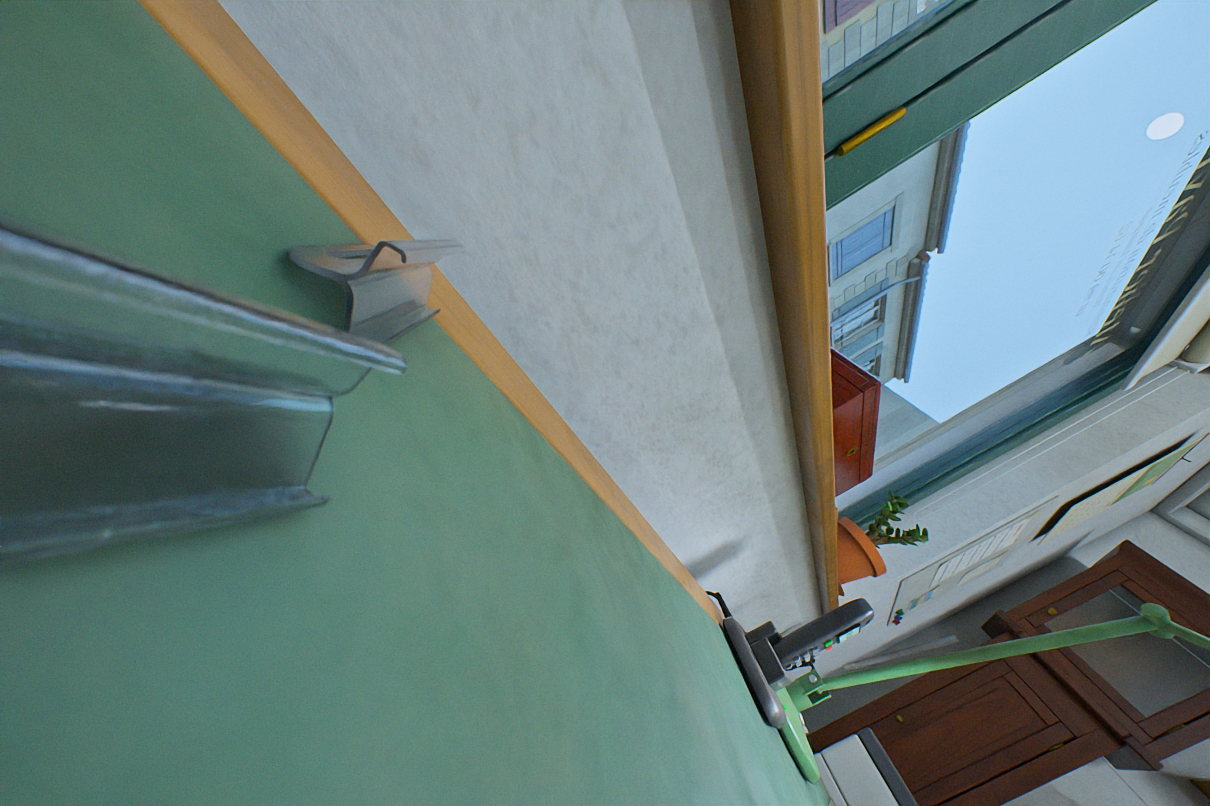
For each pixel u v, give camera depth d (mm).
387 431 84
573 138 192
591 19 168
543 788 73
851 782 812
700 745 171
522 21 162
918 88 355
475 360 155
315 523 58
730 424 371
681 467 389
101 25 68
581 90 181
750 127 212
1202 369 869
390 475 78
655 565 283
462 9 154
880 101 352
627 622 164
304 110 126
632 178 211
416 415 97
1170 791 1166
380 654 57
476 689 71
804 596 795
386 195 183
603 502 233
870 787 796
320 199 107
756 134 210
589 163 201
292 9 141
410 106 167
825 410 346
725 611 502
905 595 1079
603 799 89
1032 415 973
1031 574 1599
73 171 52
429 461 93
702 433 366
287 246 84
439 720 61
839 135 359
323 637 51
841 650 1320
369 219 129
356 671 53
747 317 297
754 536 542
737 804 177
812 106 185
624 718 118
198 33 93
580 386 287
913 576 970
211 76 90
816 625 434
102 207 53
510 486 126
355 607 57
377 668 56
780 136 193
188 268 60
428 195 188
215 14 105
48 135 51
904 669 478
